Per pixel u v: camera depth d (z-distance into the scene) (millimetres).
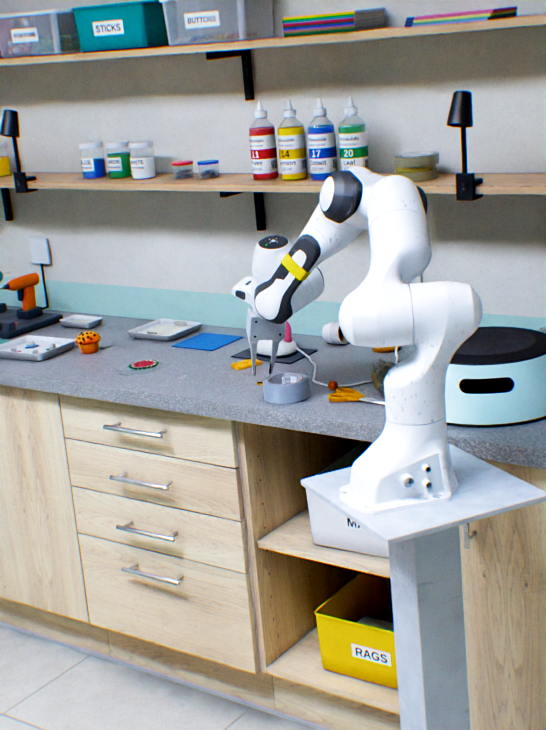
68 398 3271
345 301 2164
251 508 3010
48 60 3474
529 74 2855
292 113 3138
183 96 3483
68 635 3655
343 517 2909
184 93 3478
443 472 2194
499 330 2771
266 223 3428
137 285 3794
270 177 3221
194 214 3577
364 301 2141
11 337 3708
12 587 3648
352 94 3150
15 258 4098
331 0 3114
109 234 3807
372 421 2666
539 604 2559
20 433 3432
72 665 3562
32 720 3301
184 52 3178
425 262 2224
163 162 3595
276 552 3117
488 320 3091
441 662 2314
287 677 3088
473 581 2642
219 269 3577
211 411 2915
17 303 4154
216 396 2947
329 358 3182
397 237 2202
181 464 3082
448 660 2320
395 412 2191
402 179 2282
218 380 3077
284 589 3162
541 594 2549
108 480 3264
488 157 2971
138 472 3186
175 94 3499
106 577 3377
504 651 2644
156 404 3021
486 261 3049
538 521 2505
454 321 2129
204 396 2955
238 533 3027
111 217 3782
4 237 4102
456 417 2581
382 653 2958
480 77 2929
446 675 2326
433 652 2301
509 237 2995
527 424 2561
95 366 3312
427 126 3047
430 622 2283
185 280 3669
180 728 3195
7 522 3578
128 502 3240
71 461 3334
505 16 2752
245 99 3326
